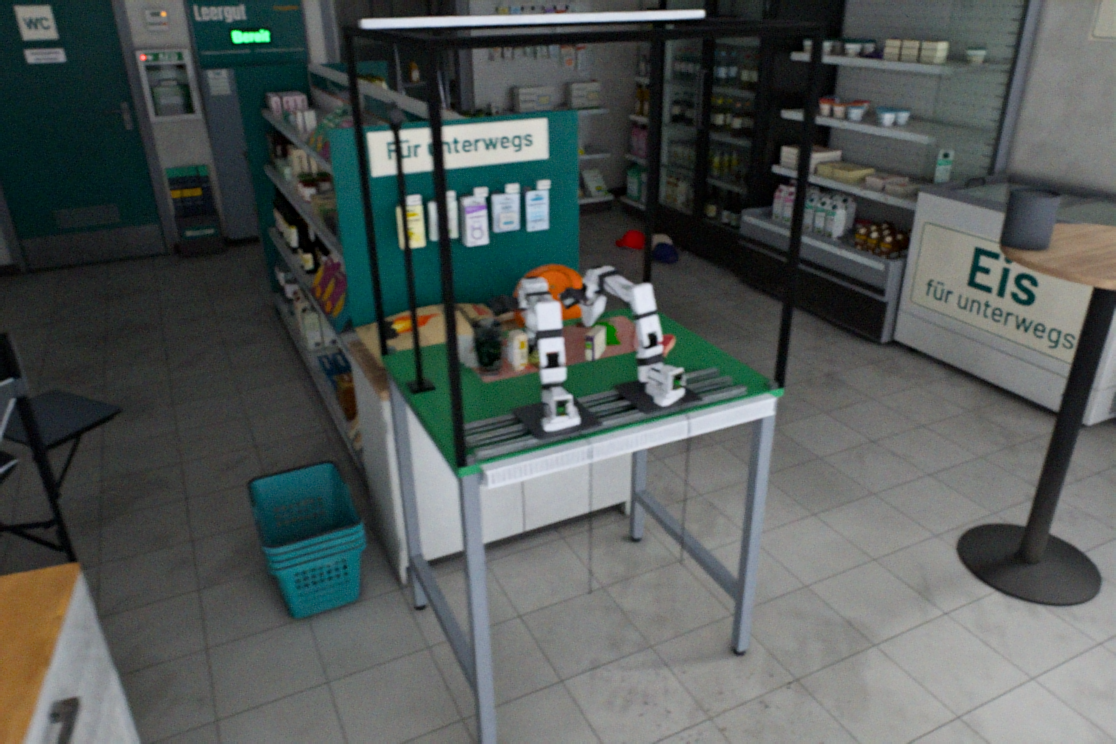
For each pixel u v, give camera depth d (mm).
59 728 1385
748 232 5209
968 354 4013
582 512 2935
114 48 5525
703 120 5533
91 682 1576
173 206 5979
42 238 5759
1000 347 3846
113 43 5512
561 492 2854
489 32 6537
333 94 4094
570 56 6755
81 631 1564
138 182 5893
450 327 1580
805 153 1789
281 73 4496
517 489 2762
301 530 2860
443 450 1804
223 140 6017
